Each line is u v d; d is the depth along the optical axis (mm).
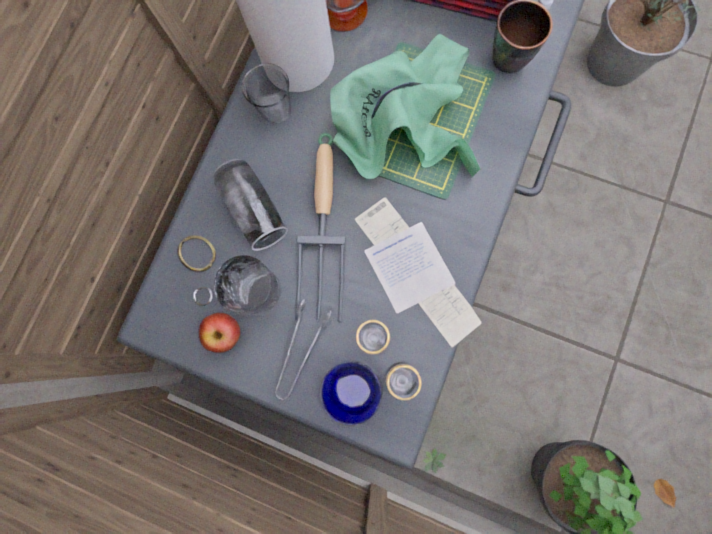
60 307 804
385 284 760
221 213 800
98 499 593
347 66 834
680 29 1221
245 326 764
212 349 710
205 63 909
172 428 960
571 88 1393
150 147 876
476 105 802
